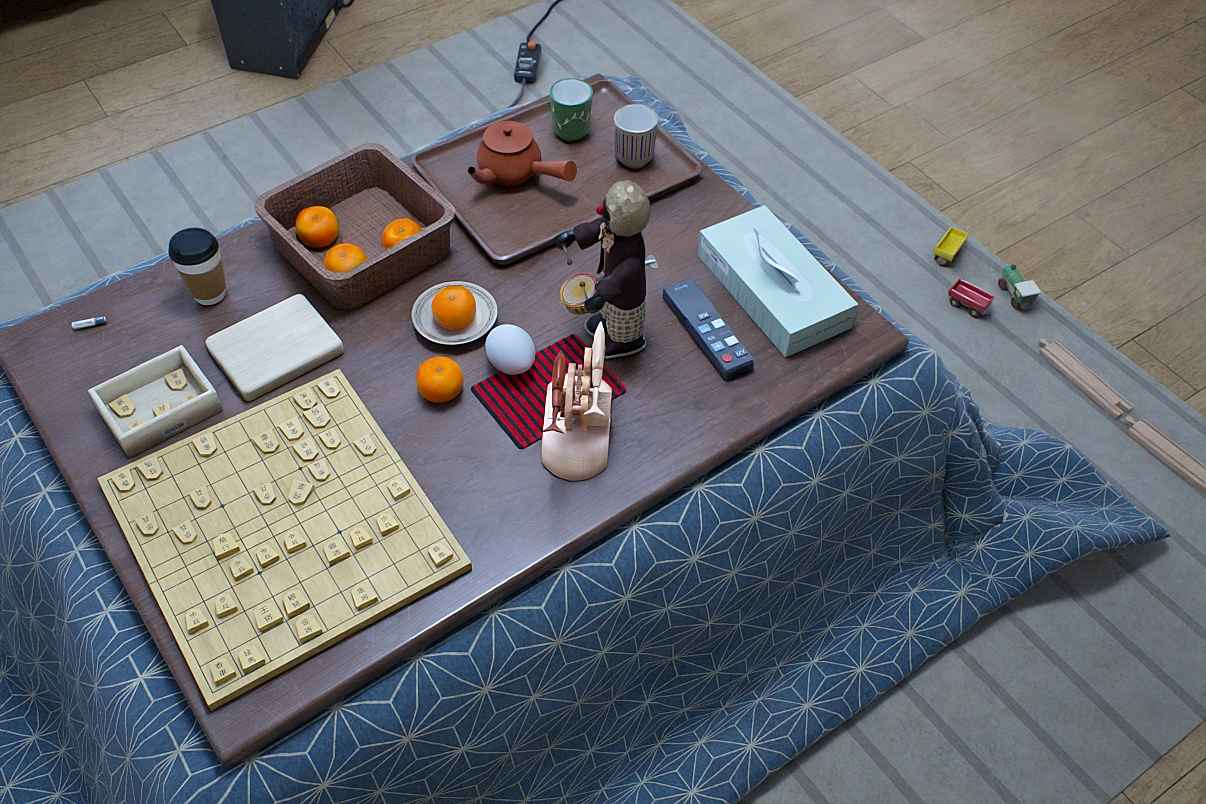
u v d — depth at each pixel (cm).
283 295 171.7
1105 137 260.0
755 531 159.1
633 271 151.4
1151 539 190.4
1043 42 281.0
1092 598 189.2
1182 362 220.5
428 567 142.6
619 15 284.6
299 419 156.0
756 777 166.6
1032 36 282.4
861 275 232.5
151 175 246.7
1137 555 194.3
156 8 283.2
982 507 183.2
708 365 164.9
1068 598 189.2
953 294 225.4
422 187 175.3
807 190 247.5
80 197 242.2
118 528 147.1
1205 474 203.0
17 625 166.5
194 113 259.8
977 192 248.4
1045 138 259.5
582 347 166.2
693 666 164.3
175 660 136.3
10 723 169.6
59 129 255.6
